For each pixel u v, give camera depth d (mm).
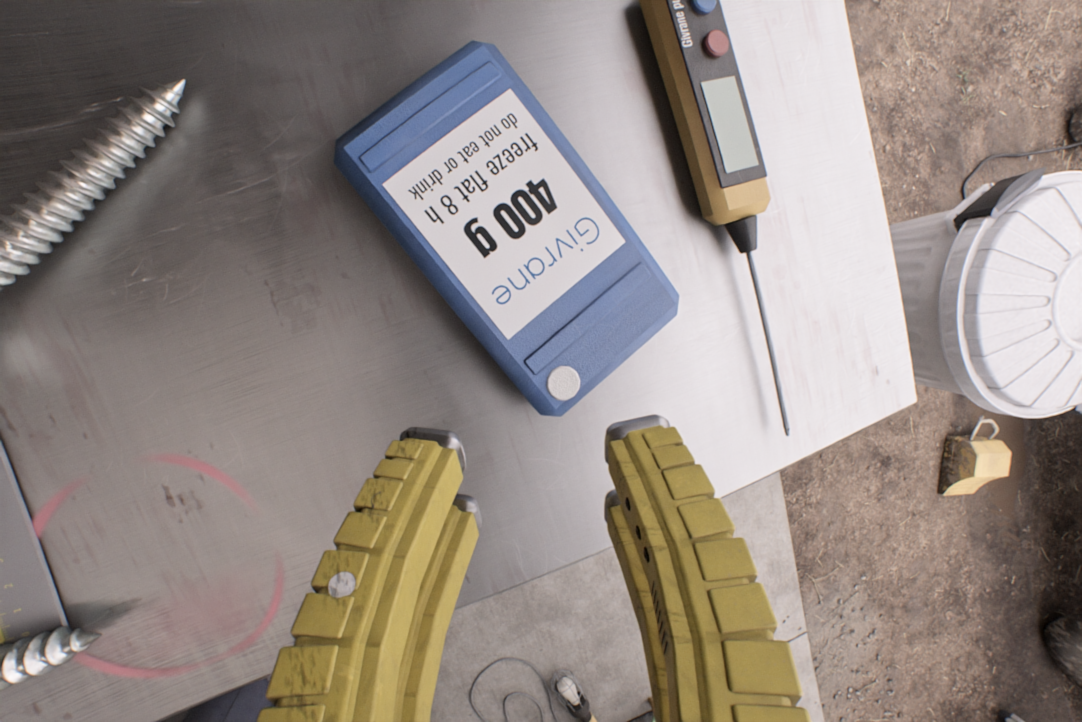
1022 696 1682
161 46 197
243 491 226
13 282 187
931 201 1361
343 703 85
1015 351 782
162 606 224
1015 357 785
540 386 221
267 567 232
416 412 238
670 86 234
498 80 202
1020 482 1570
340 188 220
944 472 1473
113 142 183
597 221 217
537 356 218
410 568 112
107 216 201
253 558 230
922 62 1303
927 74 1310
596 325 223
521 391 227
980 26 1326
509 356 218
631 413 260
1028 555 1614
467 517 156
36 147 193
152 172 202
